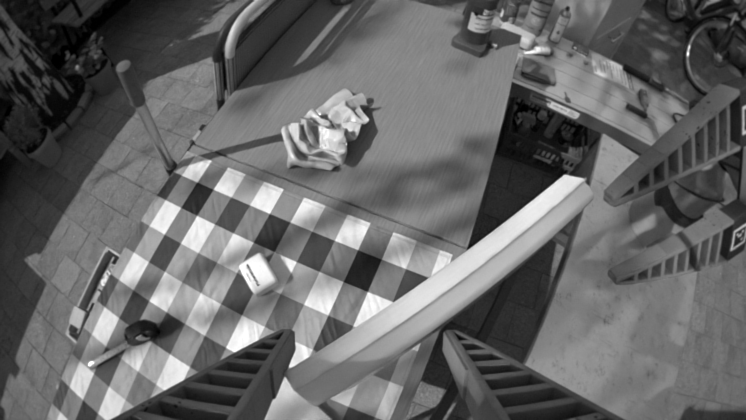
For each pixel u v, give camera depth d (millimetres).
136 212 1480
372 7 965
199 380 101
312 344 565
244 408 86
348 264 628
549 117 1703
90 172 1569
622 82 1273
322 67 840
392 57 864
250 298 593
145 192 1528
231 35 659
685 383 1174
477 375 108
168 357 537
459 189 701
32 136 1306
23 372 1080
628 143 1177
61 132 1639
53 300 1259
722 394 1121
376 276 620
